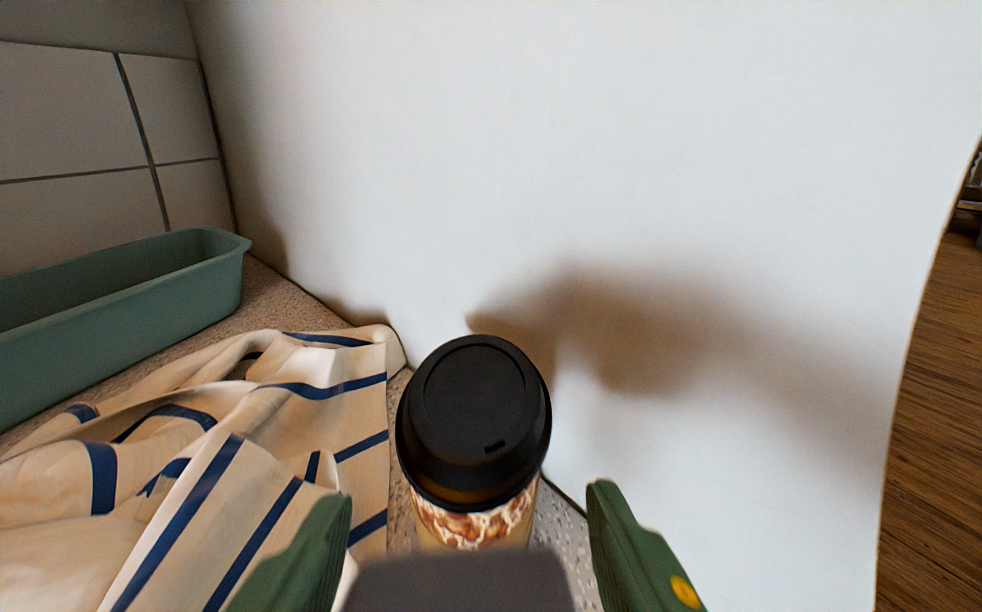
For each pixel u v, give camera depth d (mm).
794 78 134
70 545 187
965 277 2279
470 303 271
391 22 264
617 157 177
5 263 435
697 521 193
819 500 159
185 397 272
